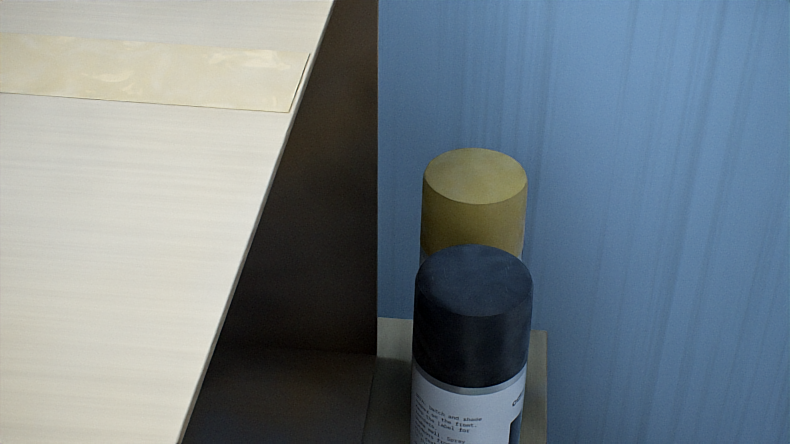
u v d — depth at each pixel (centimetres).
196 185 40.2
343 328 84.8
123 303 35.1
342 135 75.3
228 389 82.9
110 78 46.1
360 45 71.5
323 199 78.4
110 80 45.9
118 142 42.4
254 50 48.1
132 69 46.7
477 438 65.3
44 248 37.2
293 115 44.2
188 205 39.3
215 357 85.6
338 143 75.7
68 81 45.8
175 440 30.7
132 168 41.0
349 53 71.9
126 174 40.7
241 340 86.5
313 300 83.6
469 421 64.5
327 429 79.9
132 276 36.2
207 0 51.9
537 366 85.8
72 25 49.8
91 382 32.4
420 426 66.8
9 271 36.3
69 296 35.3
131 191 39.9
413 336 64.7
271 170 41.0
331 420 80.6
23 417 31.3
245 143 42.4
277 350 86.3
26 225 38.2
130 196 39.6
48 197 39.5
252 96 45.1
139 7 51.3
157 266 36.6
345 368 84.8
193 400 32.0
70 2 51.5
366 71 72.5
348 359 85.6
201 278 36.1
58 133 42.8
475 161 72.0
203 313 34.8
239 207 39.2
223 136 42.8
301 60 47.5
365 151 75.9
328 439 79.2
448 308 60.8
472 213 68.8
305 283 82.7
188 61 47.3
